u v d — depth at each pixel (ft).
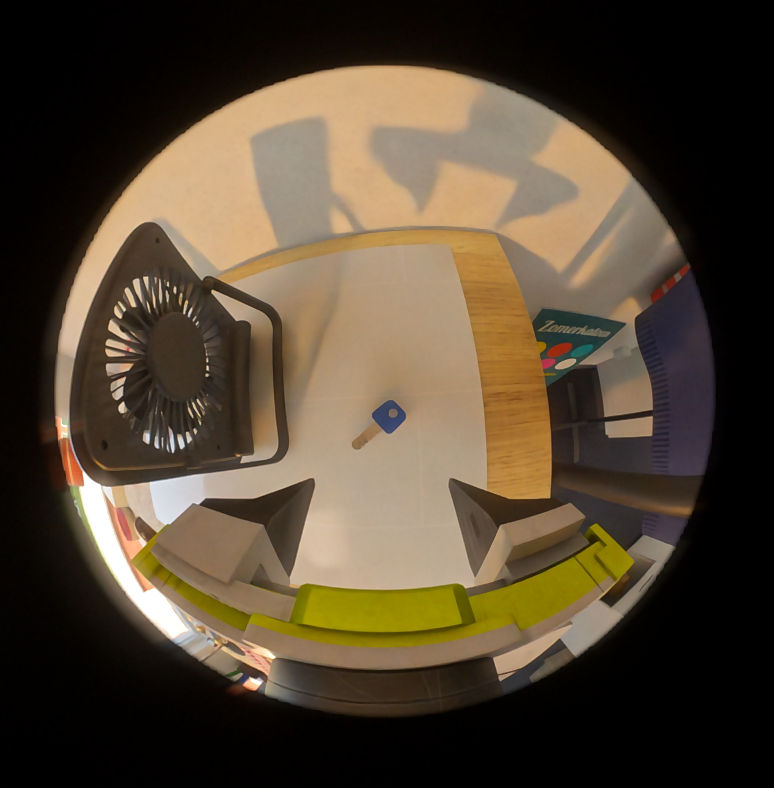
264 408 0.606
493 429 0.541
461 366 0.577
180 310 0.303
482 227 0.675
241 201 0.445
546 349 1.821
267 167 0.343
